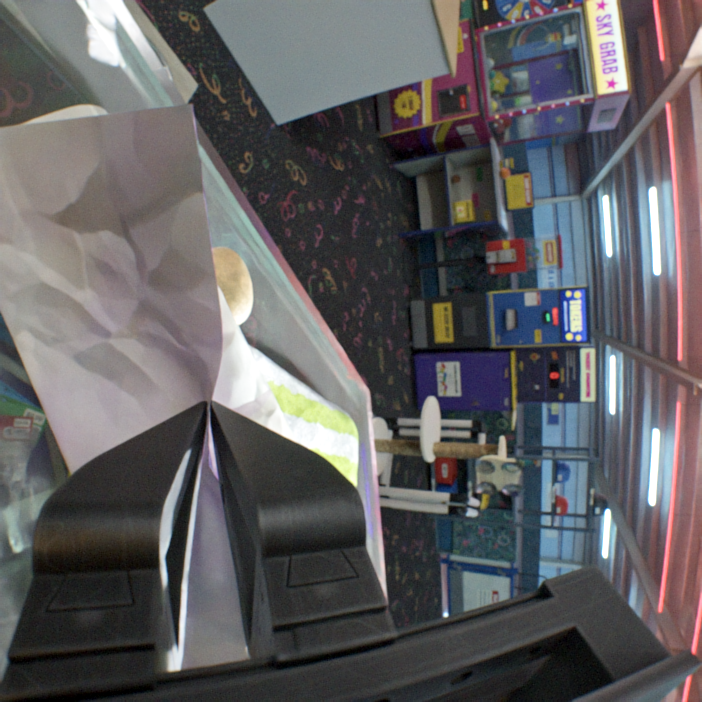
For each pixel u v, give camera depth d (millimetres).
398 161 3468
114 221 108
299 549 68
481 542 4242
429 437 1829
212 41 1538
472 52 2771
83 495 62
